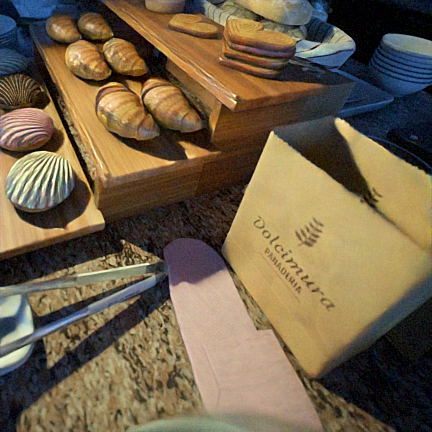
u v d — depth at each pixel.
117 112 0.418
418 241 0.300
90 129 0.456
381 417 0.309
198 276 0.408
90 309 0.340
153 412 0.299
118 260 0.420
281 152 0.314
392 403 0.318
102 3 0.775
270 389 0.314
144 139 0.417
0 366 0.307
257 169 0.348
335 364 0.307
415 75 0.797
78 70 0.545
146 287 0.378
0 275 0.392
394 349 0.359
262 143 0.507
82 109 0.497
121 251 0.431
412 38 0.875
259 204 0.355
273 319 0.364
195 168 0.474
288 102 0.471
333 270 0.283
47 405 0.297
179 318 0.365
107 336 0.347
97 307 0.344
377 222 0.242
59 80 0.552
